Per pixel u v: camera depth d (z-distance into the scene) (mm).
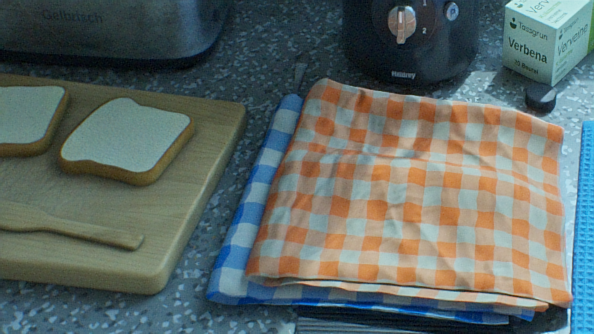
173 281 750
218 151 848
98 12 942
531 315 716
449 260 744
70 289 741
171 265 751
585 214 823
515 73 1008
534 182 838
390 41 935
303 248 743
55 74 972
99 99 904
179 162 834
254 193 800
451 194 788
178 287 745
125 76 974
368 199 784
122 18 945
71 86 919
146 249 747
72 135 838
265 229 753
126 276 728
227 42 1035
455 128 868
